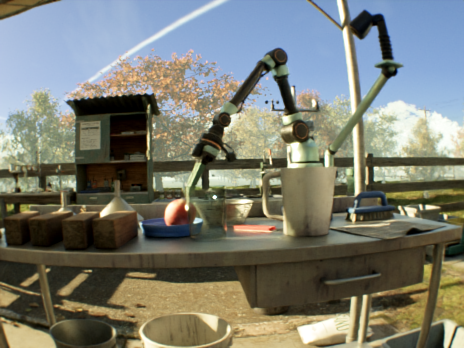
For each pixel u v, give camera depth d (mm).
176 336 1202
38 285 3003
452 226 872
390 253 855
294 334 2152
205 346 956
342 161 4921
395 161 5000
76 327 1157
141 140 4473
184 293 3083
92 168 4419
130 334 2128
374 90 868
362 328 1386
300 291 834
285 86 1192
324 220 932
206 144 1064
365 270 849
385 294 2697
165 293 3076
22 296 2597
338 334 1915
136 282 3391
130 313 2552
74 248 788
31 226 796
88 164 4340
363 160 1761
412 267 863
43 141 10443
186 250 802
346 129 1019
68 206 1323
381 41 799
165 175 9905
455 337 1291
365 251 819
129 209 1177
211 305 2775
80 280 3342
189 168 4737
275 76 1183
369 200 1431
